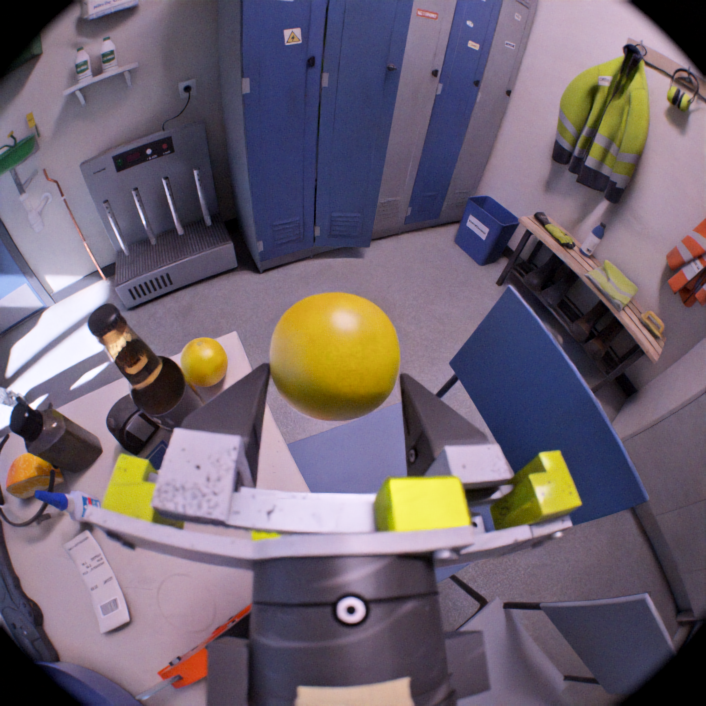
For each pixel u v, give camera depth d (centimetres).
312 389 12.1
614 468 30.5
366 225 145.9
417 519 6.7
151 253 128.2
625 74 58.9
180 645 19.5
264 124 90.3
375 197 132.4
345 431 66.1
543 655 35.9
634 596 19.1
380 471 61.9
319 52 74.2
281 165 108.4
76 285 131.7
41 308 123.6
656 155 72.5
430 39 81.5
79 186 96.2
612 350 132.5
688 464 64.0
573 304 148.4
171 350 122.1
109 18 42.8
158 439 33.3
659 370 110.4
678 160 63.2
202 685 16.9
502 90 115.9
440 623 5.5
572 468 37.3
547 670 33.1
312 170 117.3
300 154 108.3
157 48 68.8
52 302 126.4
